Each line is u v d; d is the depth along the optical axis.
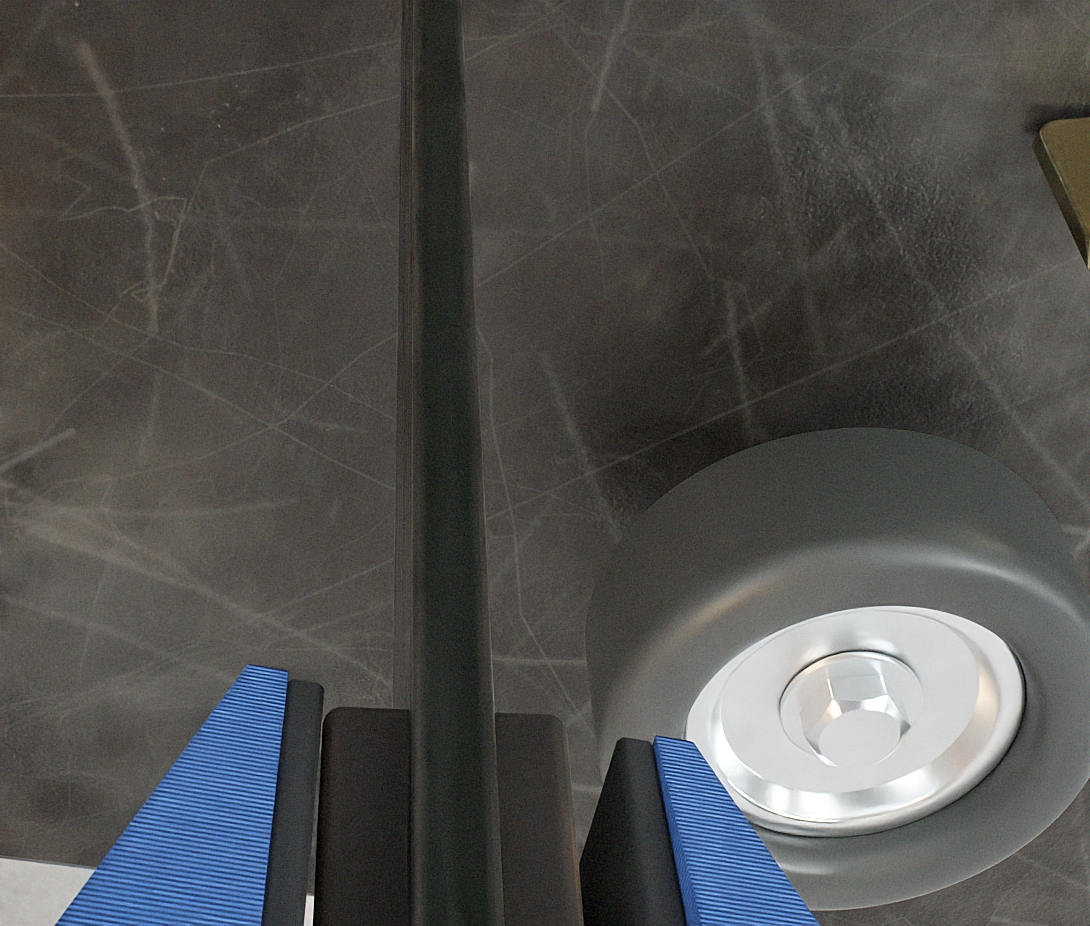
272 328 0.233
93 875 0.079
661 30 0.213
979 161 0.225
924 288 0.235
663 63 0.215
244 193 0.222
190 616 0.260
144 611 0.259
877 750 0.222
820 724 0.220
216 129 0.217
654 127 0.220
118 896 0.079
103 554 0.253
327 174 0.221
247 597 0.259
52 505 0.248
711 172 0.224
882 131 0.222
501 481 0.250
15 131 0.215
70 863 0.289
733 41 0.214
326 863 0.090
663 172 0.224
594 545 0.257
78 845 0.286
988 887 0.305
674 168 0.223
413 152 0.138
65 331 0.232
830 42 0.215
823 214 0.228
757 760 0.230
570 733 0.278
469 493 0.107
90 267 0.227
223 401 0.239
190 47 0.211
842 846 0.234
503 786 0.095
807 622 0.213
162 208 0.223
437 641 0.097
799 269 0.233
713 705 0.220
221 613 0.260
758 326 0.237
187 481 0.247
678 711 0.213
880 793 0.234
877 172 0.225
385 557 0.256
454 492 0.107
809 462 0.214
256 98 0.215
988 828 0.229
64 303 0.229
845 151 0.223
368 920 0.088
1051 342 0.241
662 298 0.234
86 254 0.226
